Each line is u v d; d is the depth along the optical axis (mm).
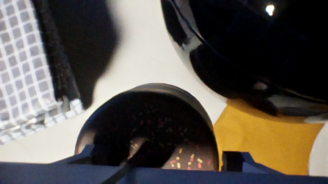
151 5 404
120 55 392
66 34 390
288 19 173
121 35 395
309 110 210
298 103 205
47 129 371
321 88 192
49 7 387
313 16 169
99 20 396
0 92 316
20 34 313
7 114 313
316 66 182
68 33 390
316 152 375
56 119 356
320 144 377
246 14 181
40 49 309
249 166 176
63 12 393
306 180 141
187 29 214
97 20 396
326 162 376
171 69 394
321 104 203
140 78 389
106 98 382
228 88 221
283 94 201
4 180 129
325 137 379
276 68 189
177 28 224
